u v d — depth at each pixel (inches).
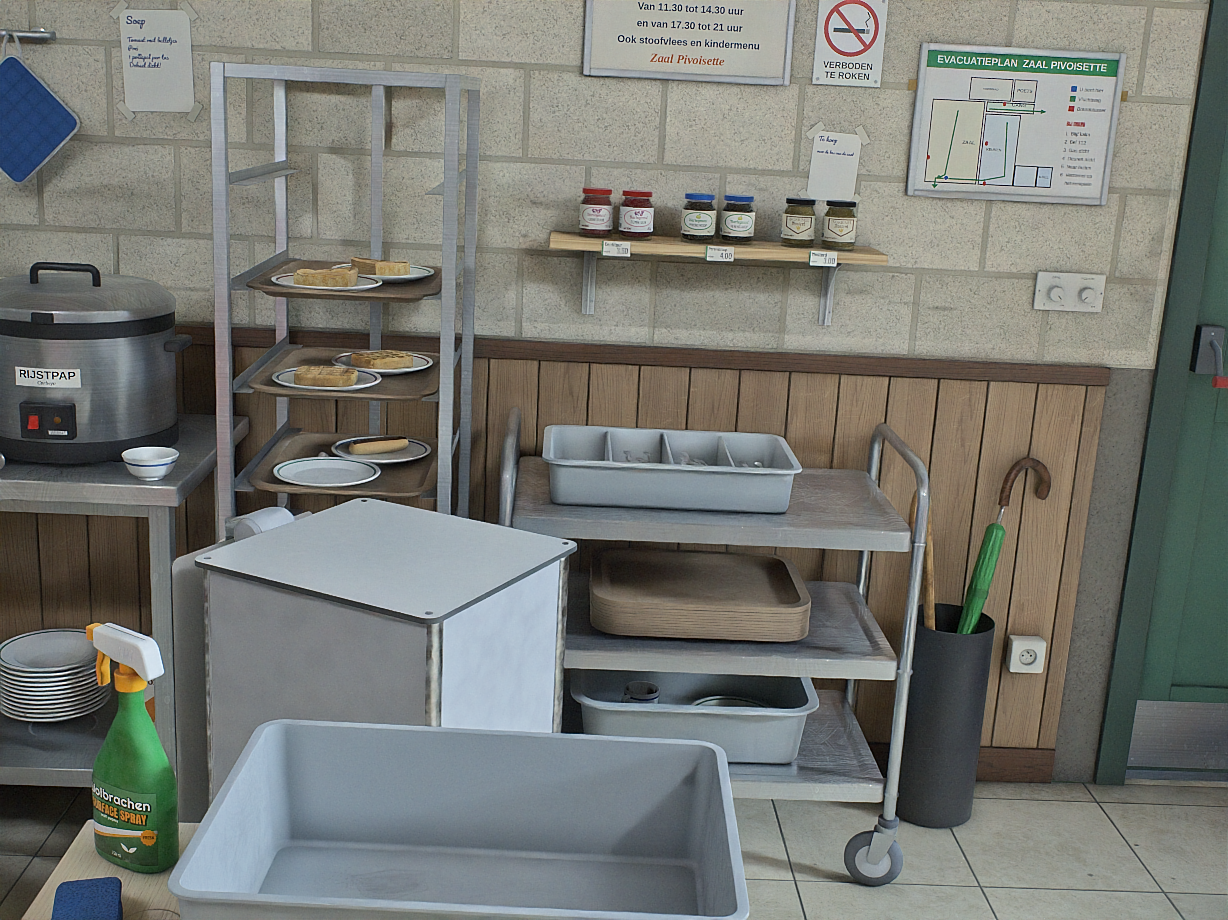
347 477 110.58
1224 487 134.19
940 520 130.95
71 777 110.36
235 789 57.63
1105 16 120.28
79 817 122.27
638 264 124.62
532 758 63.30
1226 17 120.06
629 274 124.83
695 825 63.76
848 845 117.47
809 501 117.90
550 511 111.25
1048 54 120.39
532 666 90.18
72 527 129.11
